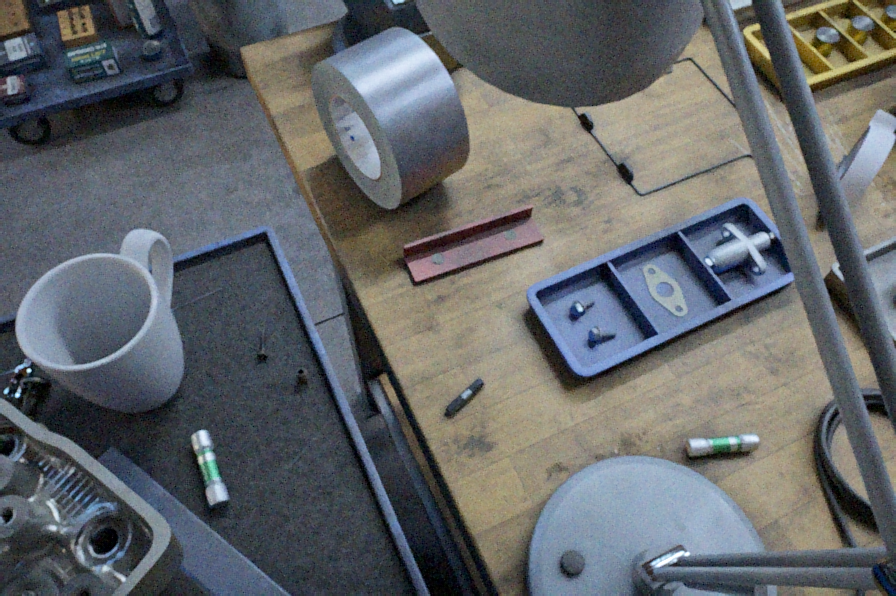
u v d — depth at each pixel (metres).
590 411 0.557
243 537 0.464
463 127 0.585
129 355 0.424
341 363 1.567
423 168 0.583
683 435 0.548
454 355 0.581
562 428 0.550
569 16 0.263
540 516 0.501
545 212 0.659
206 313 0.550
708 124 0.720
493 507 0.517
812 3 0.824
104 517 0.297
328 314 1.630
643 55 0.281
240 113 1.954
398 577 0.453
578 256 0.634
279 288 0.563
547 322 0.573
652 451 0.541
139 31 1.889
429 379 0.569
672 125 0.719
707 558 0.406
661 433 0.549
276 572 0.453
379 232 0.643
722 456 0.540
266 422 0.505
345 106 0.630
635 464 0.517
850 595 0.490
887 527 0.232
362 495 0.479
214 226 1.754
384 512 0.466
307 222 1.765
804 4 0.823
